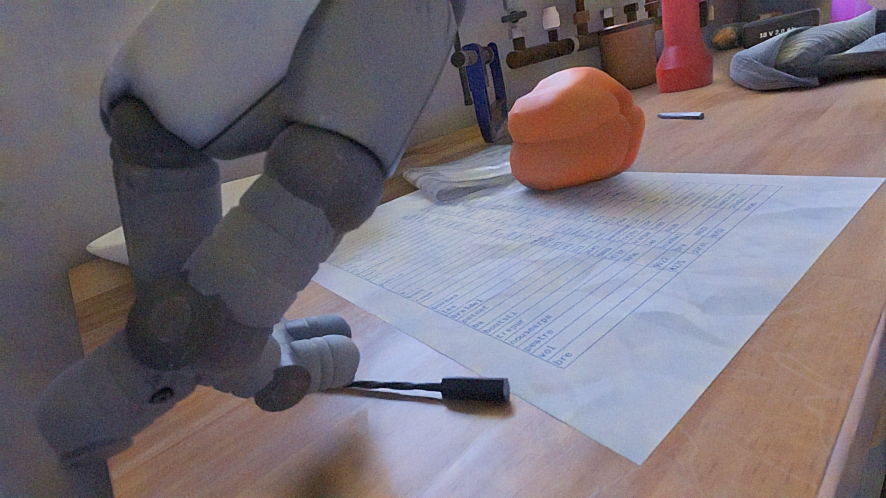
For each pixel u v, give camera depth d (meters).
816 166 0.244
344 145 0.079
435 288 0.212
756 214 0.207
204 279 0.074
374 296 0.220
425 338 0.174
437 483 0.111
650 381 0.126
